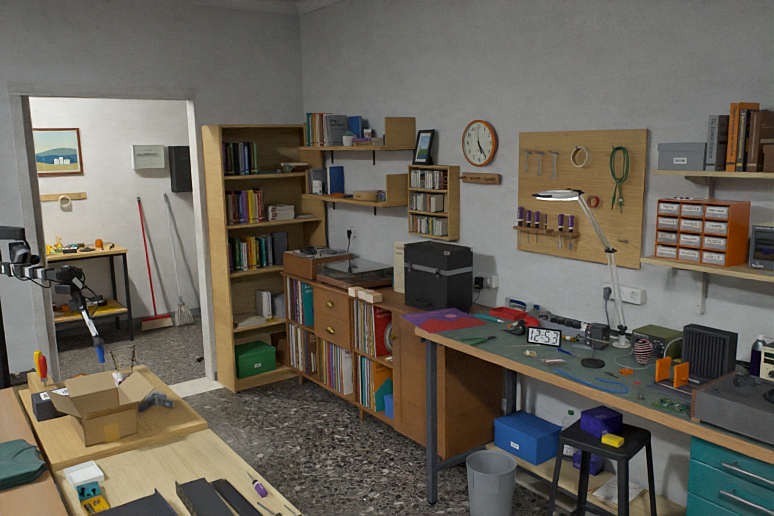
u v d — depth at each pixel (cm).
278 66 489.8
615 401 219.9
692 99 257.4
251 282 497.5
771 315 242.8
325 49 471.1
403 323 356.5
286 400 452.7
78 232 609.4
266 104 488.1
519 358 260.4
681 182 265.1
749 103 228.7
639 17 271.4
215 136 439.8
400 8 396.9
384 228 437.7
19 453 207.3
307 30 488.3
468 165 364.8
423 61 385.5
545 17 310.2
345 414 427.7
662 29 264.0
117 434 226.2
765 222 240.6
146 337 607.3
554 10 305.6
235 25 466.2
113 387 247.5
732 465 188.7
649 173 276.1
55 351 427.7
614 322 299.0
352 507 318.7
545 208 320.0
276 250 481.5
